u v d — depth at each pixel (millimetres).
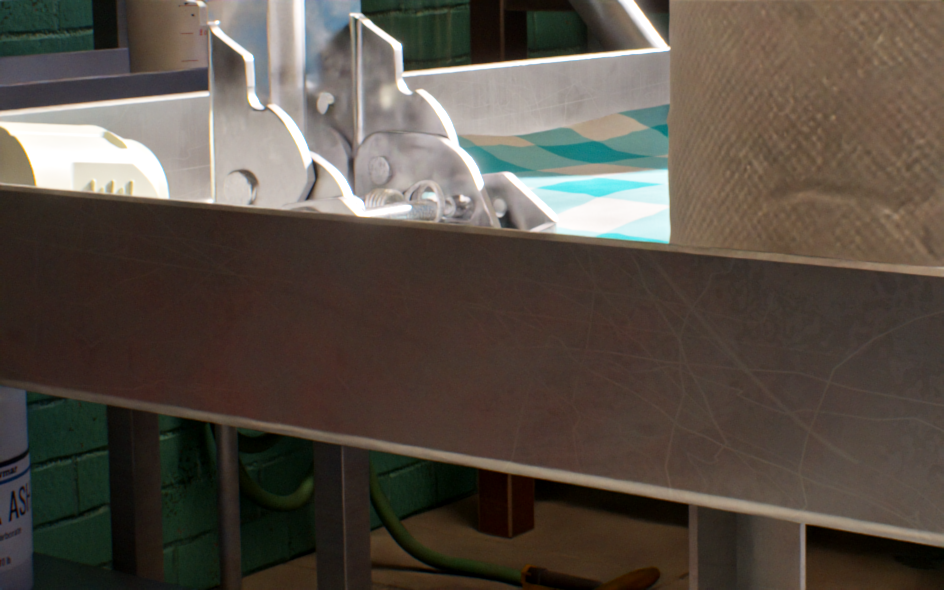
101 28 2272
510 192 489
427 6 3174
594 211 539
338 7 505
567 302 335
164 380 389
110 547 2716
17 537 2223
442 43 3208
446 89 730
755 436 318
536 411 341
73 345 402
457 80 734
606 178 584
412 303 354
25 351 410
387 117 507
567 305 335
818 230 352
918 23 341
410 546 2918
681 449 326
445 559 2911
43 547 2626
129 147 526
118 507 2328
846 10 345
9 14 2540
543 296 338
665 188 561
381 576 2909
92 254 397
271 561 2961
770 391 316
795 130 353
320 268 365
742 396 319
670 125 390
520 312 341
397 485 3176
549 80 778
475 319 346
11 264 410
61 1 2604
